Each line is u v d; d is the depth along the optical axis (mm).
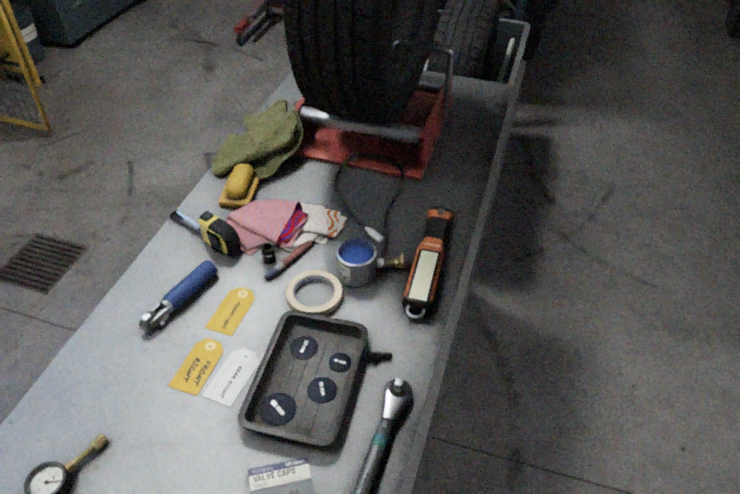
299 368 1007
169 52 3681
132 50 3700
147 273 1162
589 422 1904
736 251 2470
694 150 2990
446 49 1330
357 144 1457
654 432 1879
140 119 3138
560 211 2640
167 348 1036
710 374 2035
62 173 2804
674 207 2669
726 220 2610
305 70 1136
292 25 1061
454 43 2065
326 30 1044
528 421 1907
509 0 2888
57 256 2413
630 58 3691
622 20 4095
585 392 1984
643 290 2311
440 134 1512
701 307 2251
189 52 3681
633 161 2914
